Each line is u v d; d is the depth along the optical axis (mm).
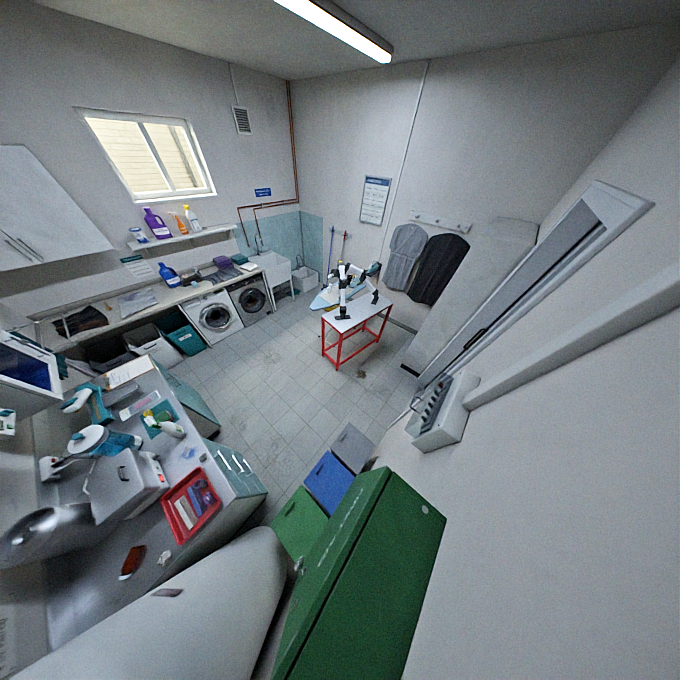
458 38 1186
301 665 254
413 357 2384
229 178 2275
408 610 288
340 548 335
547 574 188
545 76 1219
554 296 545
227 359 2620
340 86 1931
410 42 1265
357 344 2936
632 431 199
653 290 243
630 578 145
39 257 1427
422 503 377
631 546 154
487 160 1576
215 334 2714
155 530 852
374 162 2118
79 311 1852
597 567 162
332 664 255
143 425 1154
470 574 257
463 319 1691
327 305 2158
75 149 1454
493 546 253
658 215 370
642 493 166
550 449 267
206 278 2389
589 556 171
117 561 786
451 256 2078
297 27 1184
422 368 2391
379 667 256
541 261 1109
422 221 2126
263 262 3117
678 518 143
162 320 2413
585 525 186
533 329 533
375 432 2037
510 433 357
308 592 341
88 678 325
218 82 1814
